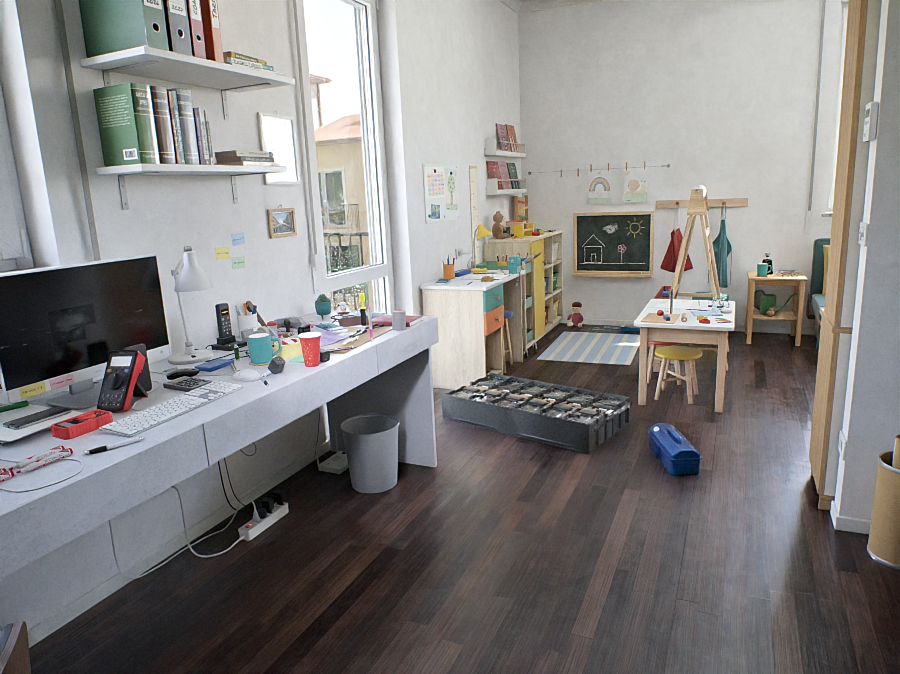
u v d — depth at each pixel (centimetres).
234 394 186.5
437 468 305.6
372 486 281.6
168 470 153.8
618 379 431.9
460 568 223.3
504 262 484.6
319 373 208.9
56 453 142.4
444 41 436.0
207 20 211.0
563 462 305.7
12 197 191.1
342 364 221.0
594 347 519.1
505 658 178.9
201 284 205.0
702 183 538.8
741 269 540.9
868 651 173.6
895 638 177.8
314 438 322.1
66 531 130.0
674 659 175.1
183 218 238.4
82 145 197.3
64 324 177.6
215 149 251.1
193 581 222.1
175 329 237.7
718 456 303.8
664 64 530.5
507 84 556.0
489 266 486.2
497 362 443.7
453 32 448.6
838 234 234.1
